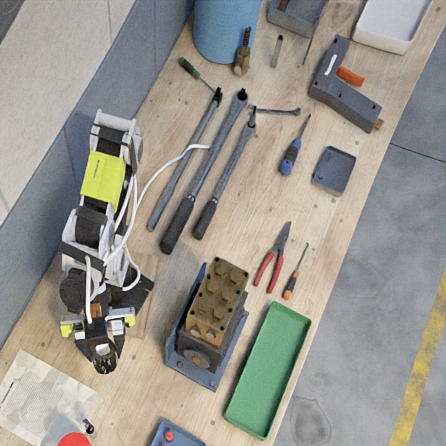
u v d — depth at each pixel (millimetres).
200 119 1218
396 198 2230
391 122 1213
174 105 1231
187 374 1014
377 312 2064
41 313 1061
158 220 1116
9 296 986
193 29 1272
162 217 1134
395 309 2068
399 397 1955
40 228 996
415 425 1922
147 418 994
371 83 1247
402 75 1250
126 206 896
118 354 936
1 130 757
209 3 1162
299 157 1186
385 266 2128
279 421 993
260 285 1084
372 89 1242
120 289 1000
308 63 1268
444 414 1935
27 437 980
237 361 1031
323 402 1947
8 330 1047
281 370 1022
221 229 1126
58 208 1035
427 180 2256
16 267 966
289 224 1115
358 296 2085
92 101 993
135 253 1096
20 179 858
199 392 1010
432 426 1921
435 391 1963
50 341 1042
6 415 993
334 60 1231
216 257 877
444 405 1946
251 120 1171
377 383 1972
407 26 1282
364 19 1294
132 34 1049
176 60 1273
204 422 992
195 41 1272
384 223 2192
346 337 2030
